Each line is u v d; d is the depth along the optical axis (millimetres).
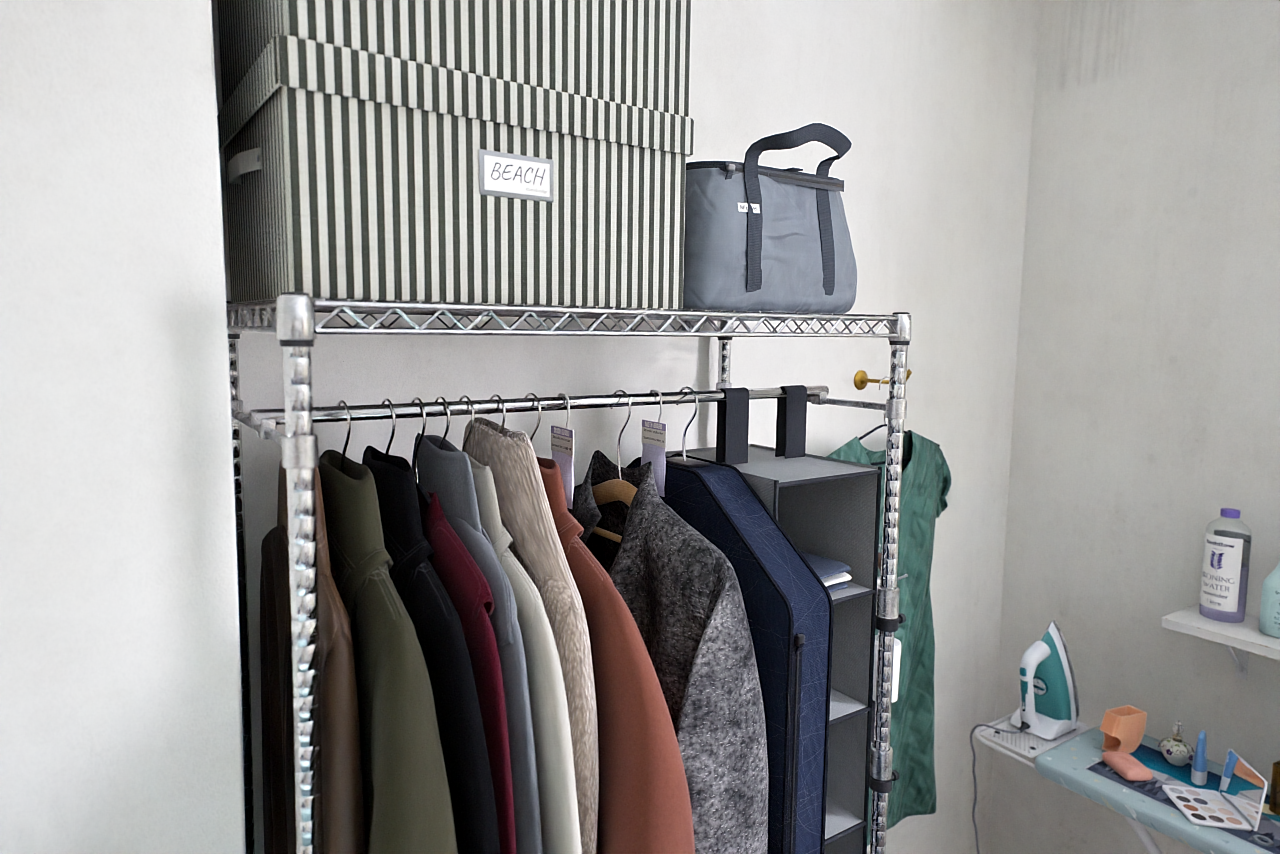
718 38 1578
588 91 951
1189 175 1900
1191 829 1634
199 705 820
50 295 721
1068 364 2145
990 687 2343
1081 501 2135
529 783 838
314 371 1213
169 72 755
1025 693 2011
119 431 759
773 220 1162
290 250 789
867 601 1323
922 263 1993
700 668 976
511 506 999
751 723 1020
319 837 817
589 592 961
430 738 755
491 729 839
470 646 879
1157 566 1995
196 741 821
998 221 2152
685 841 865
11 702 734
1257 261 1802
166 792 811
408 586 904
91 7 719
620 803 881
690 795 977
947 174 2014
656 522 1091
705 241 1116
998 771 2373
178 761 814
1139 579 2030
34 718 745
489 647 848
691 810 885
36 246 713
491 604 864
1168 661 1987
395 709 757
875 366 1931
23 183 704
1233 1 1819
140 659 787
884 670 1314
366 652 841
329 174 800
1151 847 1828
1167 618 1811
